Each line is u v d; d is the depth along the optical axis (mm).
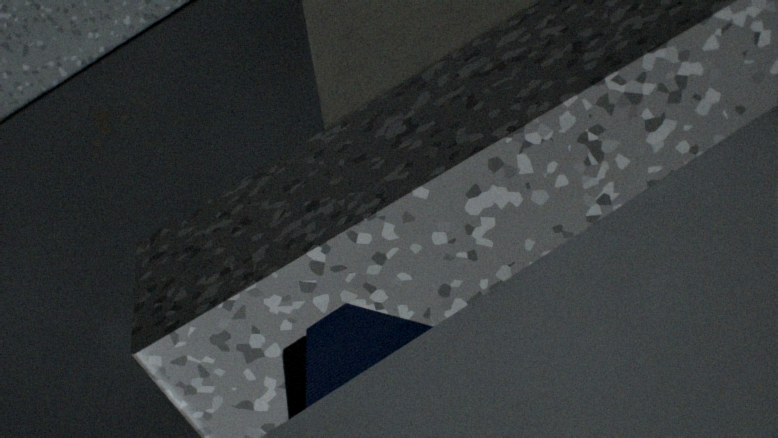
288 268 267
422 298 272
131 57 1205
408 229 266
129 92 1217
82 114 1221
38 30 1193
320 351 90
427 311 273
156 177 1250
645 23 265
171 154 1243
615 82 258
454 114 276
